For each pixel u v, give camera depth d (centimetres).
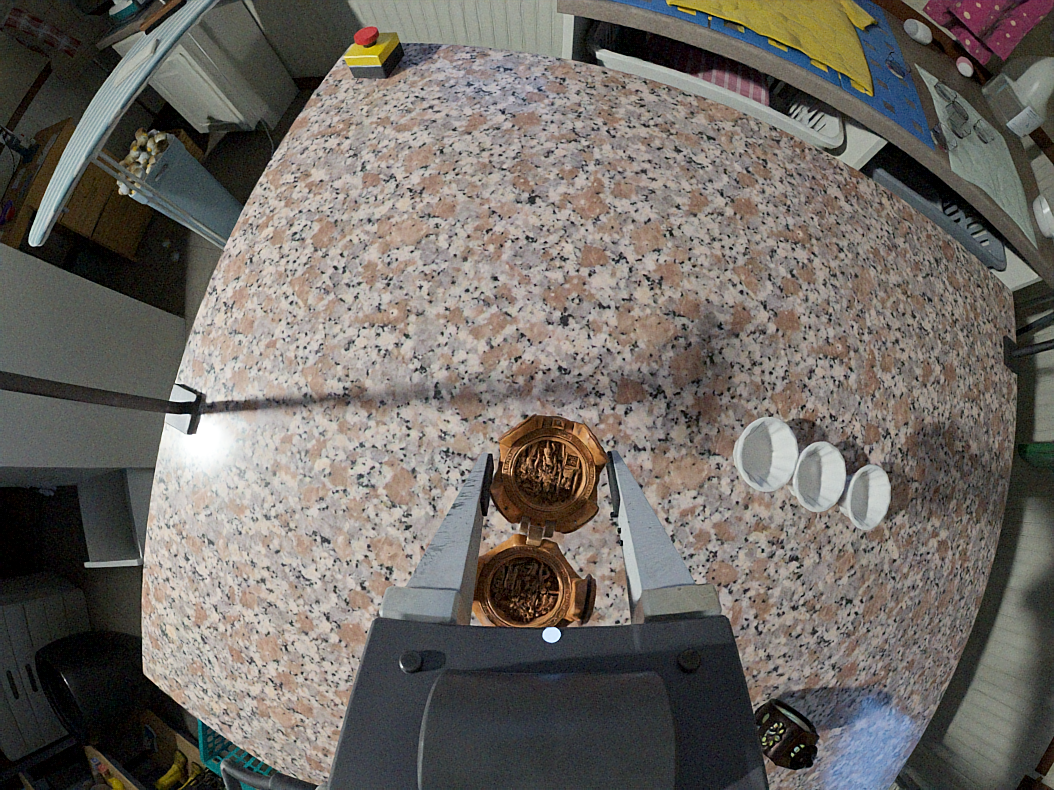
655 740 5.9
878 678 39.7
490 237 48.8
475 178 49.8
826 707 40.0
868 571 42.0
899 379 44.4
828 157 48.3
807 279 46.5
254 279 50.0
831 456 41.1
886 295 45.7
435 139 50.8
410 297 48.4
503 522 45.3
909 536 42.0
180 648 45.1
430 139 50.9
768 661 41.7
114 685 85.4
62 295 74.5
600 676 7.8
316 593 45.3
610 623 43.5
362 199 50.3
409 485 46.2
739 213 47.8
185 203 108.4
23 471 58.9
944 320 44.7
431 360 47.5
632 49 85.5
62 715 66.5
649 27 45.8
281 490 46.8
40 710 70.9
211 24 83.5
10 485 66.2
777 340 45.9
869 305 45.7
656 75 60.7
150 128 148.3
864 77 40.0
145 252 145.0
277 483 47.0
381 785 6.3
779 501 43.9
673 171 48.8
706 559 43.7
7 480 60.1
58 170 51.5
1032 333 81.9
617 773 5.6
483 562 17.7
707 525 44.2
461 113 51.2
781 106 81.5
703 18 42.6
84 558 131.2
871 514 40.4
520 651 9.4
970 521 41.0
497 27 104.2
